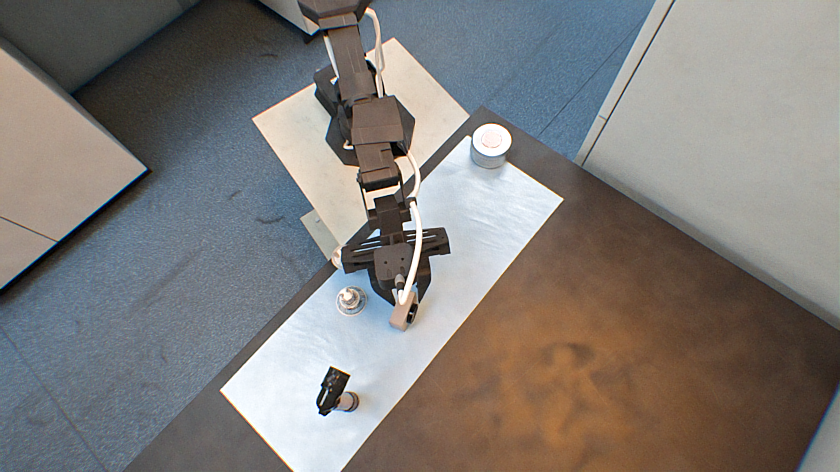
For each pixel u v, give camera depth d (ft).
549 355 2.079
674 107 1.889
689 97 1.806
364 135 1.737
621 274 2.215
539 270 2.244
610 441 1.925
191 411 2.059
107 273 5.207
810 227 1.873
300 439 1.987
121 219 5.485
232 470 1.953
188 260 5.222
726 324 2.095
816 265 1.998
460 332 2.141
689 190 2.184
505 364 2.073
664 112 1.943
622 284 2.195
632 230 2.305
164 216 5.472
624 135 2.206
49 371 4.787
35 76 3.970
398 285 1.540
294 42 6.517
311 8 1.890
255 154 5.769
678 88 1.810
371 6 6.732
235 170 5.686
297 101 3.494
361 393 2.051
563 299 2.180
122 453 4.428
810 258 1.992
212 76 6.335
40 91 4.014
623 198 2.379
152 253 5.281
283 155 3.299
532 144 2.542
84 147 4.635
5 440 4.531
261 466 1.954
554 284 2.212
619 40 6.226
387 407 2.021
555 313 2.155
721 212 2.148
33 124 4.133
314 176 3.214
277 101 6.097
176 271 5.174
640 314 2.133
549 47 6.238
